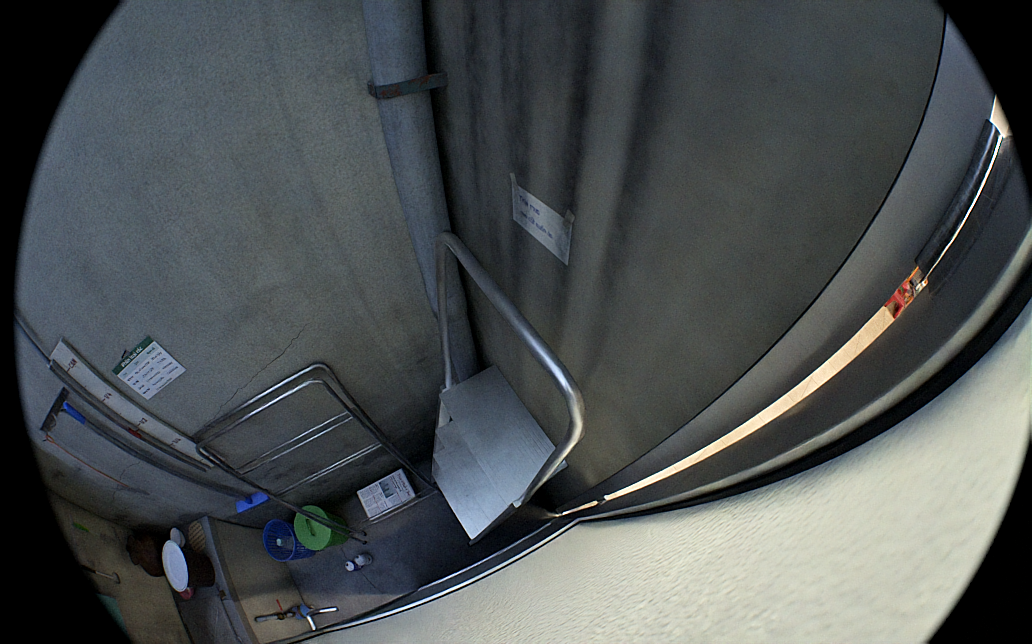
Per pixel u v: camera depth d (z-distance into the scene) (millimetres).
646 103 185
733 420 246
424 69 386
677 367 291
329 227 566
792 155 120
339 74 371
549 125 284
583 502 905
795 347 167
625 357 365
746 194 159
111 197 168
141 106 138
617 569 188
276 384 714
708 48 123
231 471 672
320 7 259
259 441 798
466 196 567
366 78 406
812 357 156
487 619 220
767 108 117
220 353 537
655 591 115
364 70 393
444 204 604
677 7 118
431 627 265
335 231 582
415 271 796
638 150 215
